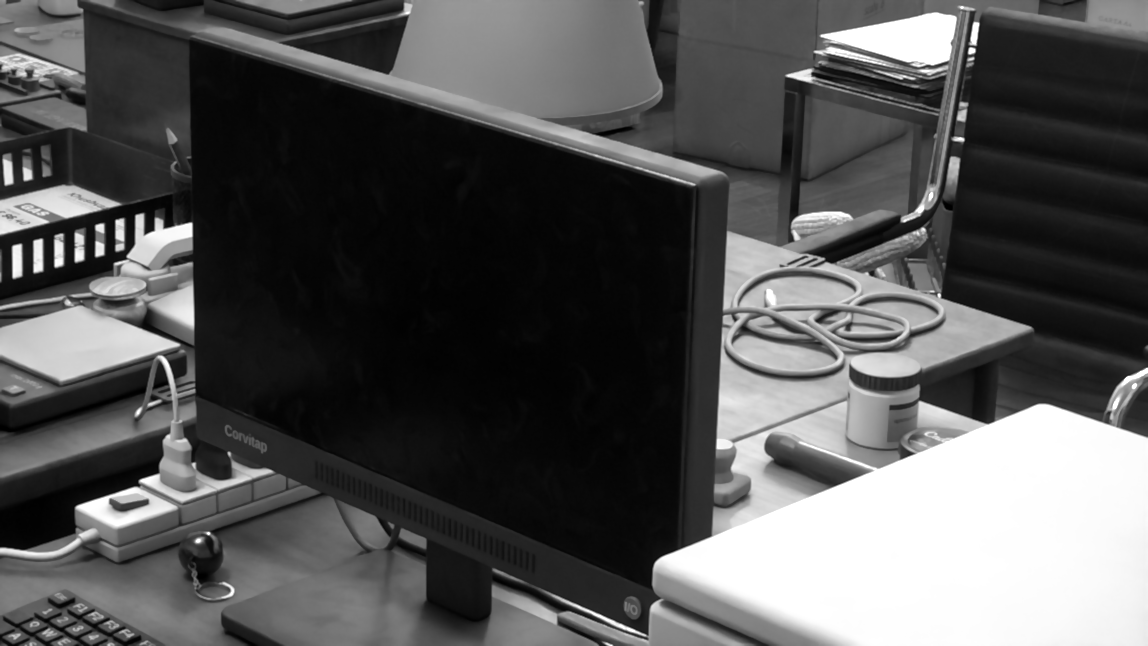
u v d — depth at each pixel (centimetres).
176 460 224.6
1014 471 168.9
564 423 191.7
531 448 194.6
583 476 191.6
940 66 474.2
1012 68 353.5
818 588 152.6
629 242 183.5
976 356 283.6
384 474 206.9
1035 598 152.2
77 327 248.9
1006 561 156.6
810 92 478.0
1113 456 171.5
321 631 206.7
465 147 192.3
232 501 227.2
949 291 362.6
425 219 196.9
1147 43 344.5
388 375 203.5
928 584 153.5
